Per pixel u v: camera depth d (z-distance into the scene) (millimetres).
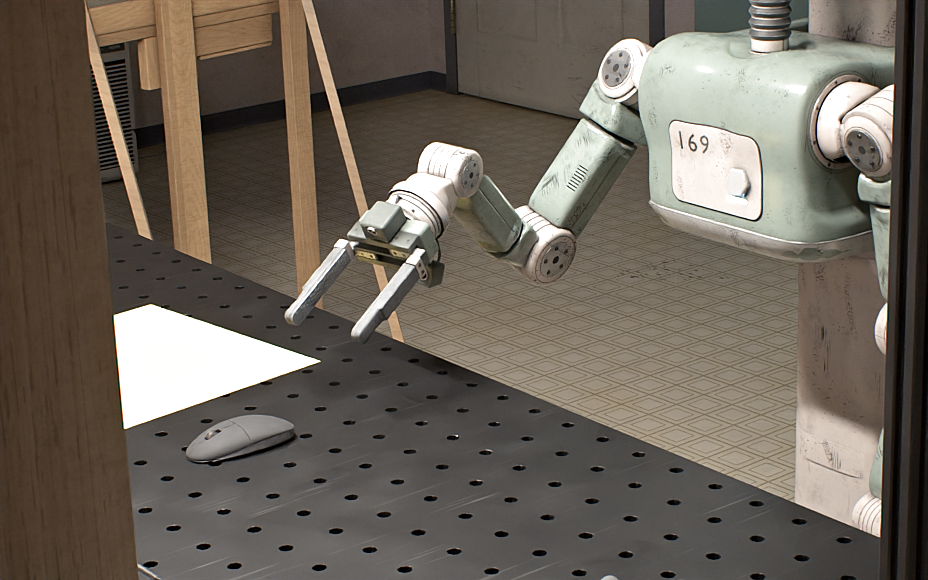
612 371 4147
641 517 1710
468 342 4354
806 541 1653
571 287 4703
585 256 4938
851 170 2017
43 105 468
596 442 1875
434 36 6832
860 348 2214
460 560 1642
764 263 4829
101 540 504
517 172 5757
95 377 493
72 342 487
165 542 1697
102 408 496
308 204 3974
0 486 482
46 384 484
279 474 1829
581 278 4767
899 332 1017
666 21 5936
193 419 1970
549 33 6349
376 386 2040
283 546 1682
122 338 2212
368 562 1645
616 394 4019
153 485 1815
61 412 489
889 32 2102
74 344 487
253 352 2152
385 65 6760
